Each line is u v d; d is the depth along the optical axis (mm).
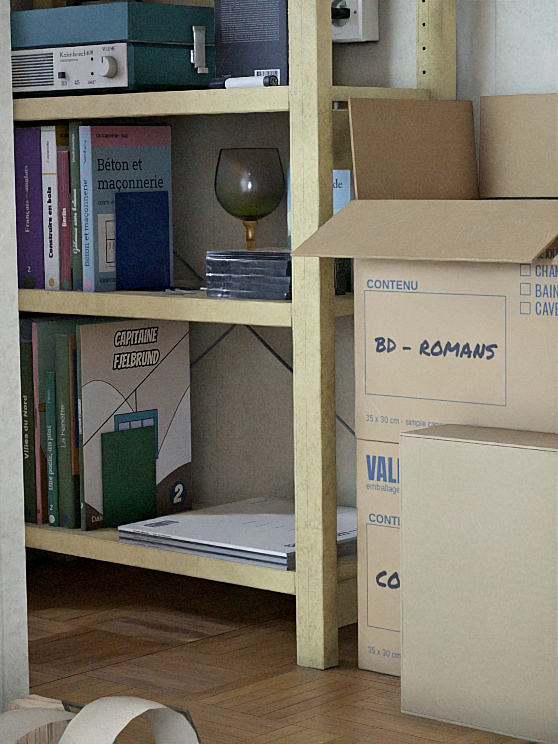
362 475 2461
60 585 3020
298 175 2444
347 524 2715
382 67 2757
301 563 2500
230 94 2511
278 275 2534
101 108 2671
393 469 2427
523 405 2290
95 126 2727
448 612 2236
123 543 2721
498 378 2310
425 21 2619
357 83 2789
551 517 2131
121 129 2765
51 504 2851
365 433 2452
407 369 2399
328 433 2470
